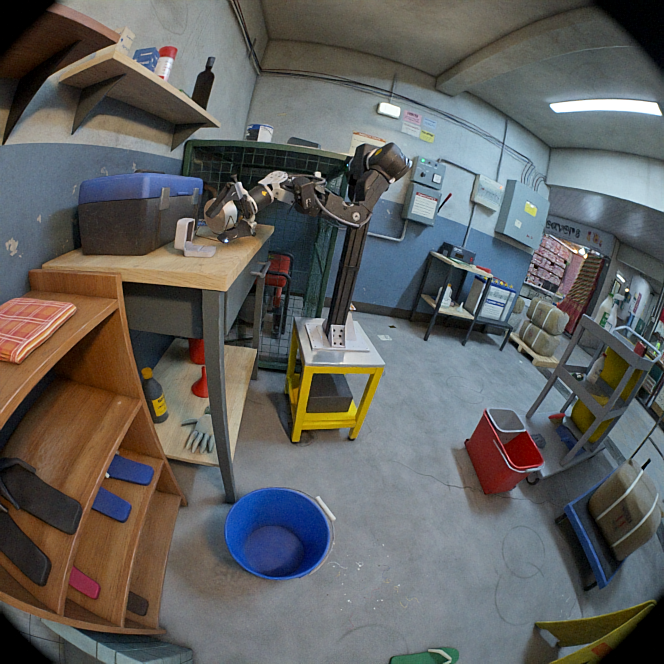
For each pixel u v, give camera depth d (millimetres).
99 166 454
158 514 614
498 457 964
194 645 297
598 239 3076
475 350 2438
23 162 185
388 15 805
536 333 2517
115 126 436
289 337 1789
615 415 805
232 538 569
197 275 416
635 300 3458
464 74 1167
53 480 237
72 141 305
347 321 1053
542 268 7577
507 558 655
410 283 2585
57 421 338
